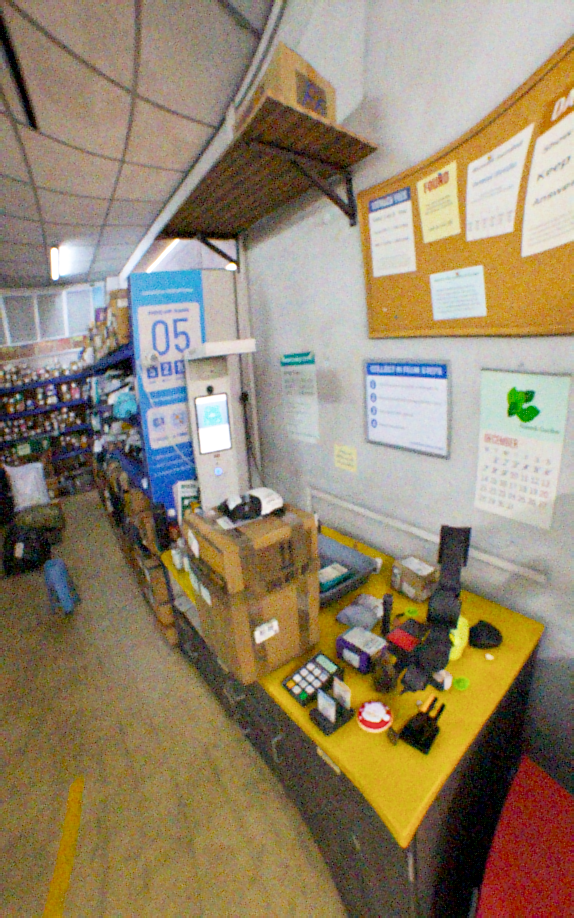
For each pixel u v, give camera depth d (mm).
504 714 892
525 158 832
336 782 814
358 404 1609
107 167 2306
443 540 893
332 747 743
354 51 1190
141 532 2157
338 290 1556
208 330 2226
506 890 665
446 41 959
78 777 1337
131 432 2855
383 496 1585
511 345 974
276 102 900
